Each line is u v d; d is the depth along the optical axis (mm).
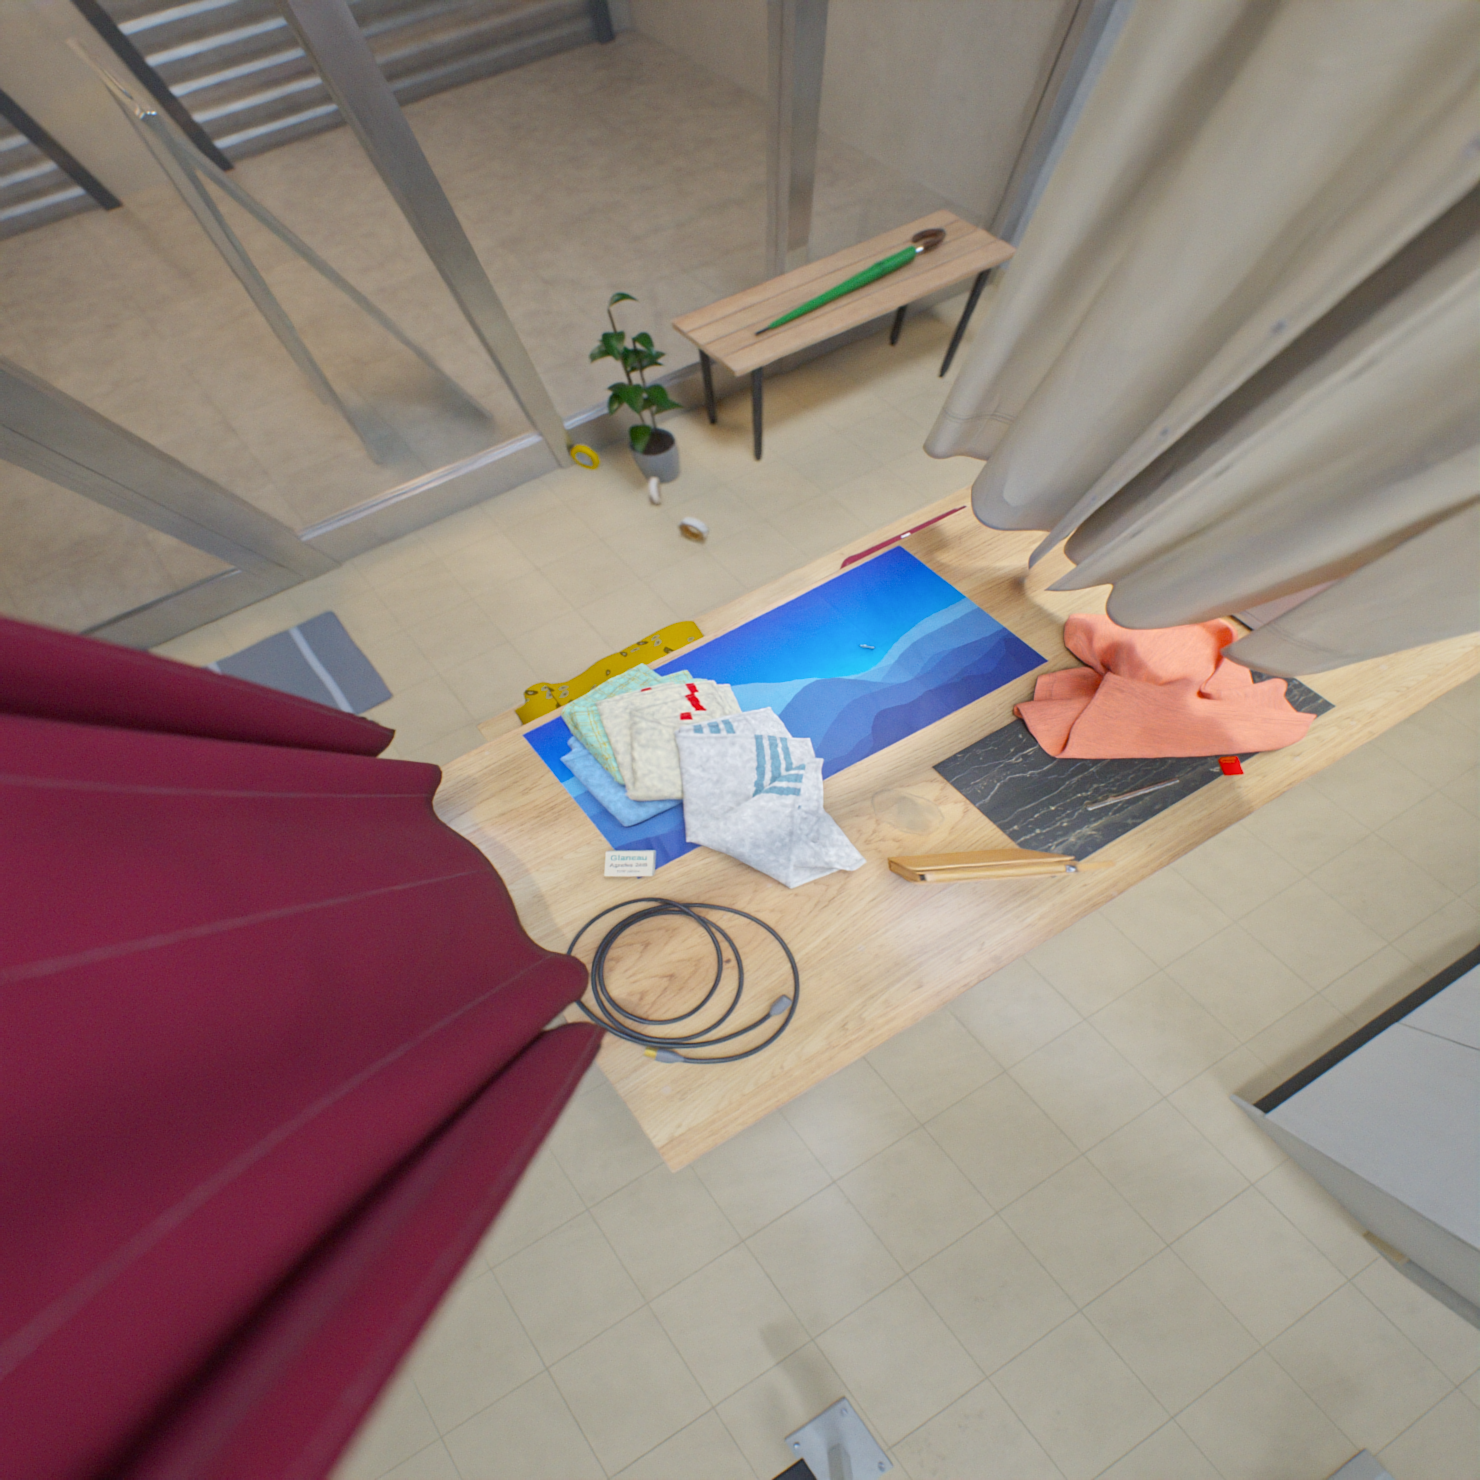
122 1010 189
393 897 346
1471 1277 894
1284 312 297
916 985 544
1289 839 1418
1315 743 607
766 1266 1174
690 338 1537
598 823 613
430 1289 174
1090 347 387
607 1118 1279
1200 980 1319
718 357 1496
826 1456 1066
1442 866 1380
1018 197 1842
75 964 189
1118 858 576
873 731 634
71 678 257
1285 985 1307
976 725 632
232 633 1780
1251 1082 1245
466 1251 191
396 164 1032
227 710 333
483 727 891
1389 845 1402
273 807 344
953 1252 1168
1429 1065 1069
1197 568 454
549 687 841
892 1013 537
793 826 561
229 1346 172
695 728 545
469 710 1649
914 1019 534
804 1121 1259
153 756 282
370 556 1860
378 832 406
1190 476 437
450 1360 1146
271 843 304
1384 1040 1161
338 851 340
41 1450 119
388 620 1770
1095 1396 1083
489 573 1814
